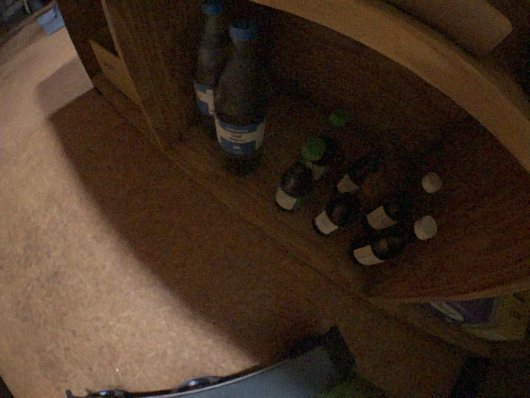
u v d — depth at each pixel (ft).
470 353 0.972
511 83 0.250
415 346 1.160
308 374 0.757
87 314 1.048
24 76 2.473
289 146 1.724
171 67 1.162
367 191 0.842
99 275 1.253
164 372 0.952
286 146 1.721
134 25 0.786
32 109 2.037
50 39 3.322
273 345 1.190
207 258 1.492
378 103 1.634
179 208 1.672
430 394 0.828
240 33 0.719
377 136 1.865
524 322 0.576
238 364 1.083
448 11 0.214
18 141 1.721
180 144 1.621
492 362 0.664
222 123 1.067
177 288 1.336
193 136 1.675
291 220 1.401
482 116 0.232
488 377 0.561
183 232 1.573
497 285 0.364
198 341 1.143
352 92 1.724
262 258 1.543
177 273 1.396
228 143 1.191
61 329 0.885
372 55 1.385
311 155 0.893
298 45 1.709
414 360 1.082
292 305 1.369
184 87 1.365
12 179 1.446
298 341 1.218
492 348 0.773
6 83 2.352
